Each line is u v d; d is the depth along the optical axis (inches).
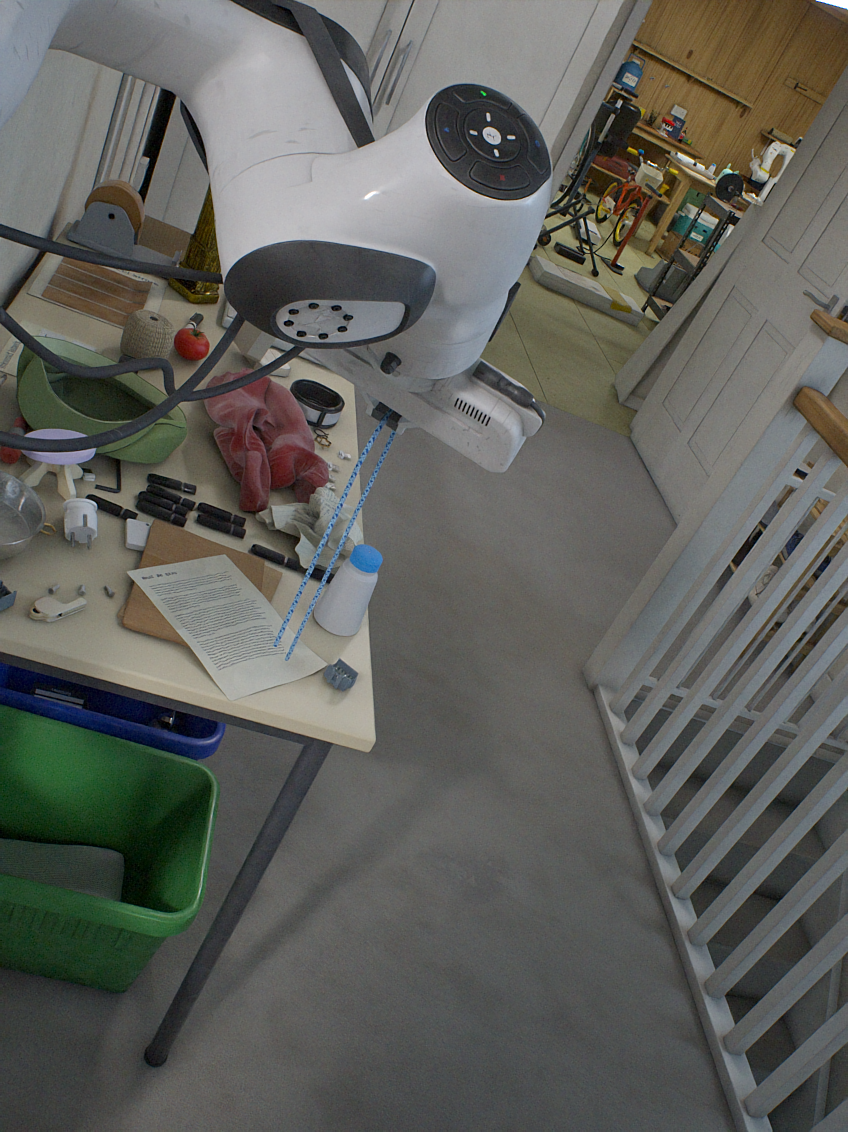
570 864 89.84
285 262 20.48
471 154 19.97
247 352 69.15
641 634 110.25
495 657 111.09
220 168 21.57
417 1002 71.60
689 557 105.10
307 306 21.29
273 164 20.71
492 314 24.51
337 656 49.02
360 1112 63.40
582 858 91.15
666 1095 74.51
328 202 20.37
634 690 108.77
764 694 118.77
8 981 60.42
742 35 403.83
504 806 92.18
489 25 128.98
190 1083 60.28
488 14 128.28
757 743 87.45
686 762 94.95
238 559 51.26
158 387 62.68
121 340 63.50
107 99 82.42
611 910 87.45
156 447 53.99
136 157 126.16
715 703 118.59
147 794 67.00
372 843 81.68
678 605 104.34
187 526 52.23
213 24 20.43
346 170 20.42
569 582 132.91
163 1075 59.97
